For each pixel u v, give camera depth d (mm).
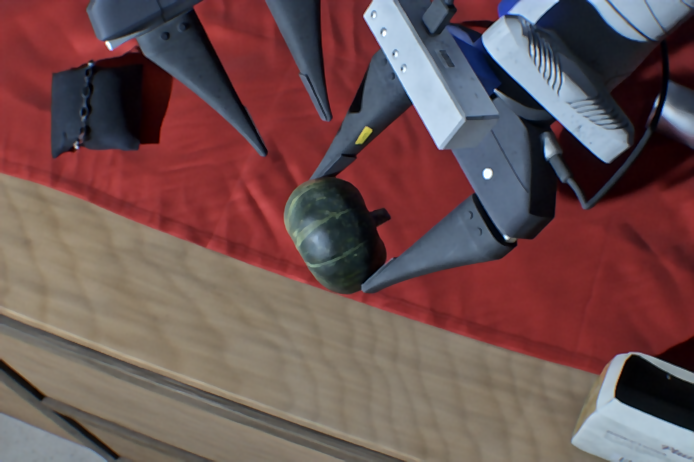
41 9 892
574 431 721
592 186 809
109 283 790
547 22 527
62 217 813
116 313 781
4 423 1613
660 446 644
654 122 553
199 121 842
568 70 499
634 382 693
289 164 824
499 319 769
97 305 784
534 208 556
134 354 768
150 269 794
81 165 830
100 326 777
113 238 805
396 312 774
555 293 776
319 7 601
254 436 886
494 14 874
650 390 694
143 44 575
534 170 556
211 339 771
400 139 830
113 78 825
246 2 886
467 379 754
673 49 857
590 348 758
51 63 869
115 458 1493
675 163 814
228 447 1004
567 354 756
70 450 1594
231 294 784
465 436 737
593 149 512
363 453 754
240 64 862
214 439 989
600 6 515
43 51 874
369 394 751
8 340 911
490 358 759
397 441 737
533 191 556
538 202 559
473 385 752
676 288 774
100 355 788
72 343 792
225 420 865
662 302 771
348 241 612
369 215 626
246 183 816
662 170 813
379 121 634
